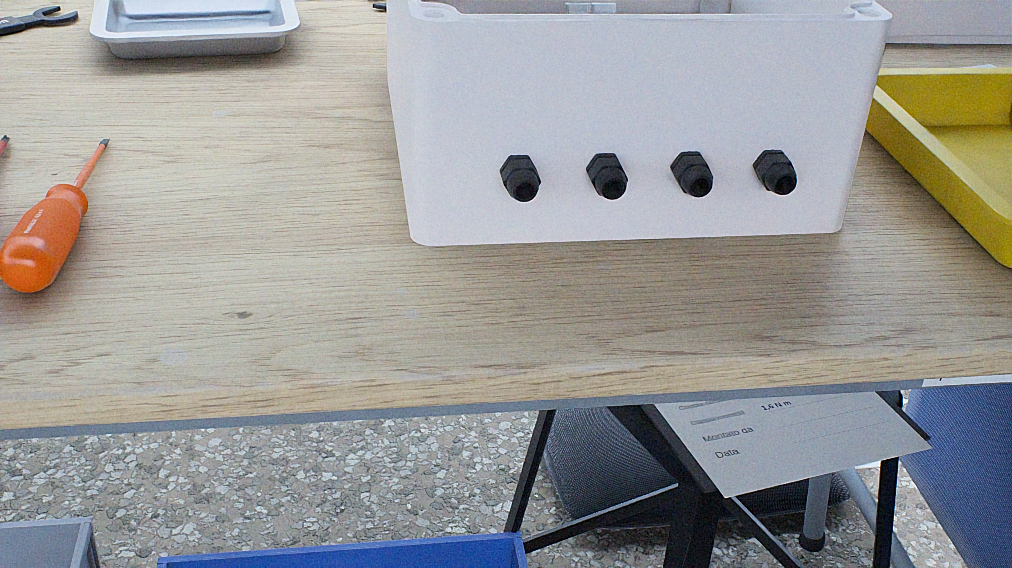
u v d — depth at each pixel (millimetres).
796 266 644
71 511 1551
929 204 720
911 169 746
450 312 586
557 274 624
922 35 985
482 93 597
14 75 828
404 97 657
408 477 1643
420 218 636
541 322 582
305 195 689
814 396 1029
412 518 1571
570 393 558
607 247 653
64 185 638
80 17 941
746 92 620
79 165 709
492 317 584
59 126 757
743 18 600
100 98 800
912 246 671
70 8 959
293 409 537
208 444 1683
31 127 753
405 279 612
